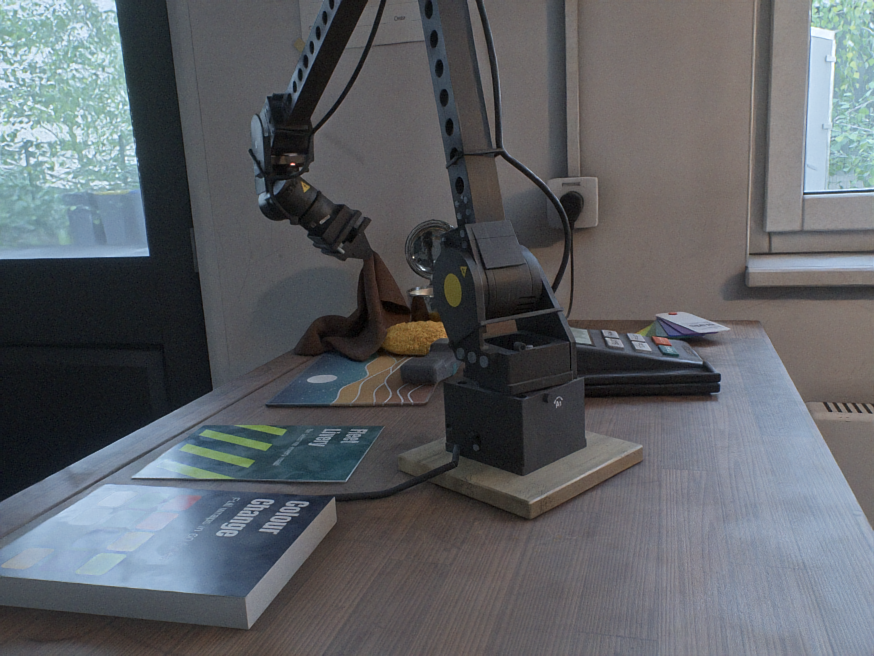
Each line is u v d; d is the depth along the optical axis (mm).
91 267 1680
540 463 665
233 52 1469
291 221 1111
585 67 1303
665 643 446
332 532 604
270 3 1429
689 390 888
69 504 685
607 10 1275
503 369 653
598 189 1338
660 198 1314
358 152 1443
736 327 1220
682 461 705
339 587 524
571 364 682
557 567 535
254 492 633
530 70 1328
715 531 573
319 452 771
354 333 1221
